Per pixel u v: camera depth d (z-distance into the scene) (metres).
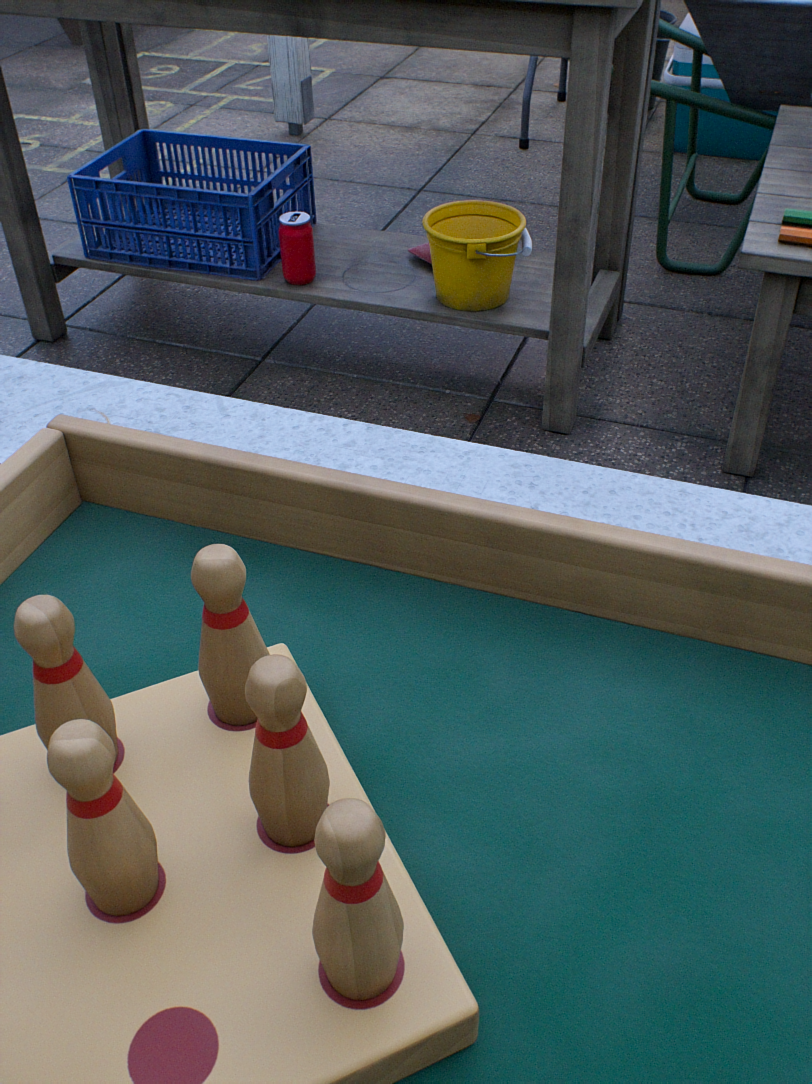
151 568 0.489
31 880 0.336
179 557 0.495
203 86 3.687
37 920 0.325
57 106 3.531
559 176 2.956
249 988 0.307
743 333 2.226
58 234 2.689
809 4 2.006
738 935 0.341
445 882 0.358
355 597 0.472
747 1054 0.312
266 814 0.331
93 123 3.383
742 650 0.442
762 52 2.140
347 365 2.144
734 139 3.013
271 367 2.141
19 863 0.341
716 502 0.552
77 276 2.493
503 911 0.349
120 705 0.394
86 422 0.507
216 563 0.342
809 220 1.607
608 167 1.986
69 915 0.326
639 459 1.867
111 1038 0.296
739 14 2.075
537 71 3.773
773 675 0.431
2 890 0.334
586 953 0.337
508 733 0.409
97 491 0.523
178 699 0.396
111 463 0.507
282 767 0.319
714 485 1.803
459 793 0.387
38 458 0.489
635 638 0.449
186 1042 0.295
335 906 0.277
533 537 0.444
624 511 0.547
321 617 0.462
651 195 2.837
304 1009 0.302
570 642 0.447
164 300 2.387
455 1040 0.306
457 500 0.454
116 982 0.309
